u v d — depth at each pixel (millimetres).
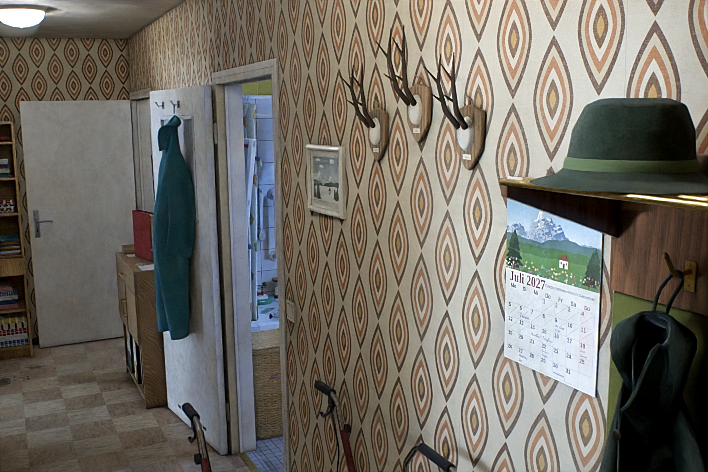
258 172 5175
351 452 2453
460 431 1956
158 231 4048
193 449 4178
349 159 2435
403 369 2217
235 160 3883
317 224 2729
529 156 1609
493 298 1774
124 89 6202
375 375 2394
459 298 1909
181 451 4153
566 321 1538
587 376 1493
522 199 1250
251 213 4489
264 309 4984
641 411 1168
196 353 4241
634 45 1316
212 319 3982
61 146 5926
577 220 1308
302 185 2831
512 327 1707
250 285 4529
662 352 1153
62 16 4731
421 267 2071
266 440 4289
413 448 1984
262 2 3071
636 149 1034
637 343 1216
